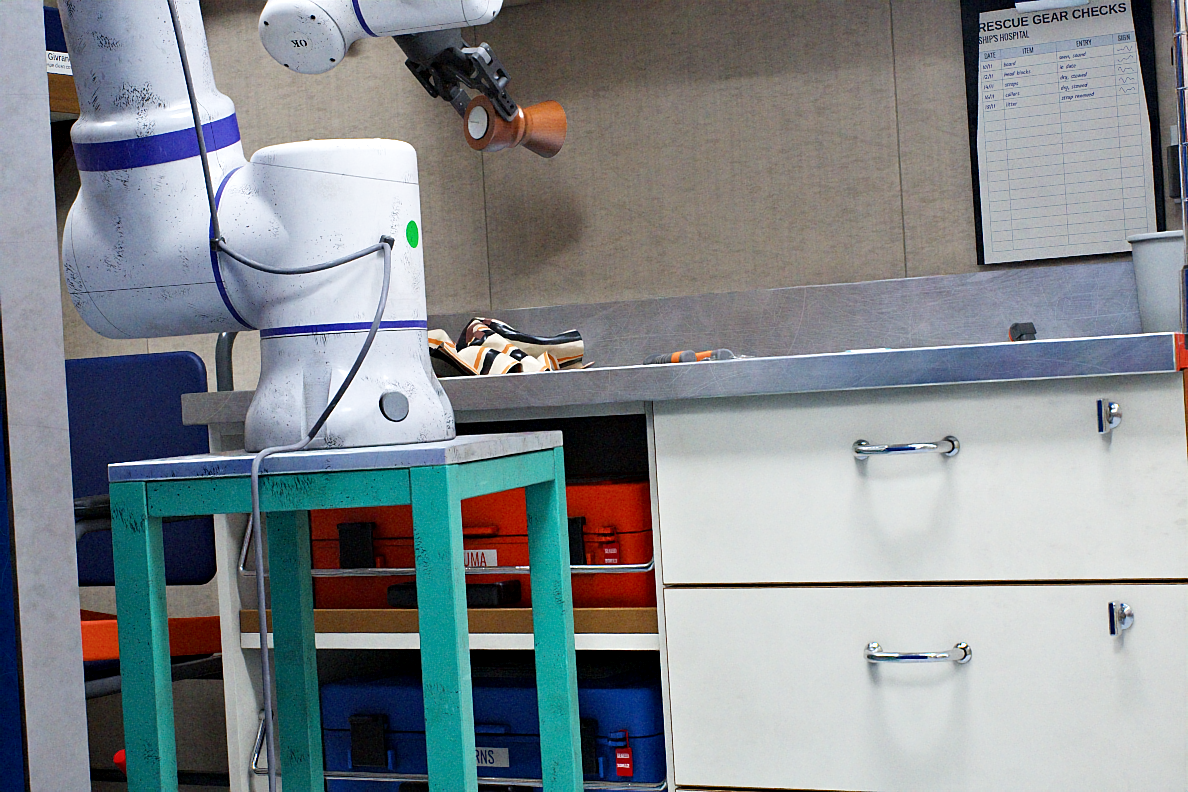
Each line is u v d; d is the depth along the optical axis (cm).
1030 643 238.7
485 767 282.6
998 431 239.6
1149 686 232.8
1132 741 233.9
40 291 117.9
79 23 225.9
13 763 116.5
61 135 349.9
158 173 226.9
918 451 239.6
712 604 256.4
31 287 117.4
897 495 245.3
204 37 231.3
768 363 249.0
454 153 328.0
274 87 342.9
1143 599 232.8
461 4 256.2
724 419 254.9
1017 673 239.5
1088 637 235.7
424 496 207.4
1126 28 279.1
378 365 223.1
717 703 256.5
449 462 207.5
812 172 301.4
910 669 245.3
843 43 298.7
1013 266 288.6
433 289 330.5
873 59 296.7
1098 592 235.1
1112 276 280.1
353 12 260.7
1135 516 233.0
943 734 243.7
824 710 250.2
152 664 213.5
